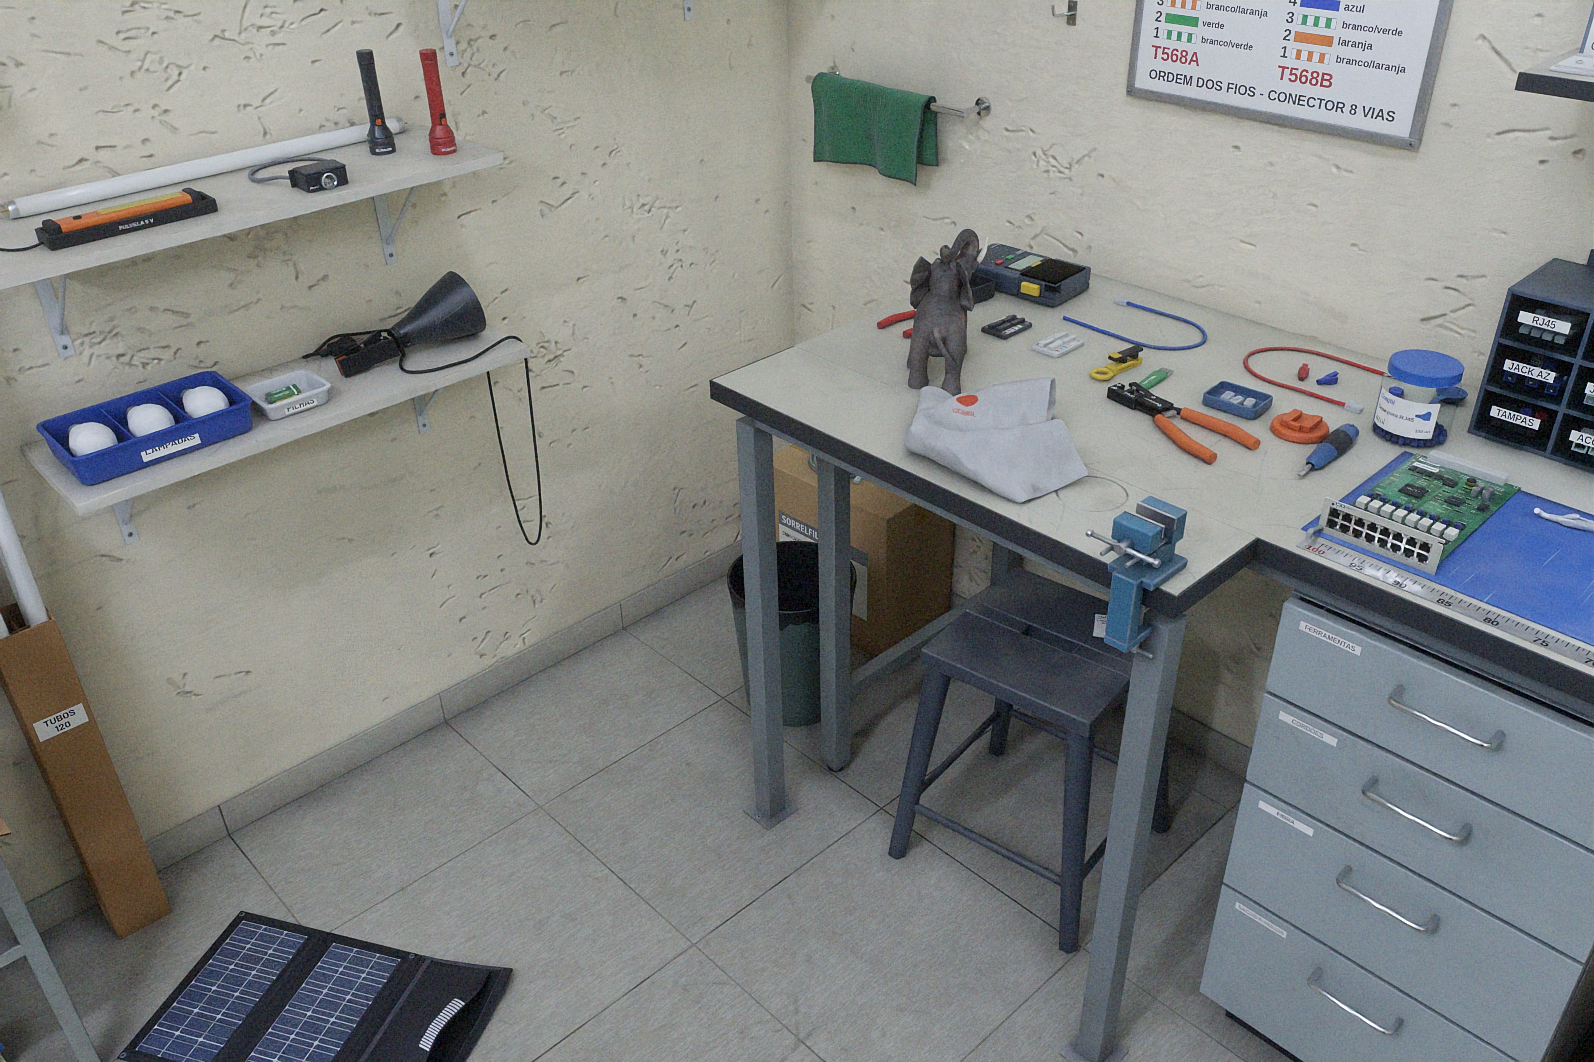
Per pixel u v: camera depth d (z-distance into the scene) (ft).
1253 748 5.446
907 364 6.379
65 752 6.494
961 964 6.858
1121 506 5.221
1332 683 5.031
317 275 6.877
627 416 8.766
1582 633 4.431
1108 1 6.697
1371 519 4.842
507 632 8.750
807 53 8.411
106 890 6.945
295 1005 6.719
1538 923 4.769
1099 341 6.598
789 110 8.736
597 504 8.878
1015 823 7.723
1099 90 6.935
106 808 6.765
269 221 5.800
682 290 8.682
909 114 7.646
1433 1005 5.267
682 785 8.063
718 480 9.625
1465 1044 5.223
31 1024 6.669
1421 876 5.090
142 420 5.988
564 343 8.170
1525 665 4.398
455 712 8.663
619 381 8.600
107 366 6.313
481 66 7.076
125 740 7.119
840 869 7.445
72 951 7.065
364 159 6.424
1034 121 7.317
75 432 5.861
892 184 8.301
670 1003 6.690
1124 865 5.590
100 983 6.879
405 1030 6.350
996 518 5.209
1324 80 6.004
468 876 7.463
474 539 8.261
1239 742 7.945
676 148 8.202
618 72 7.694
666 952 6.969
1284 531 5.035
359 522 7.627
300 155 6.509
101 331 6.233
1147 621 4.958
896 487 5.769
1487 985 5.037
